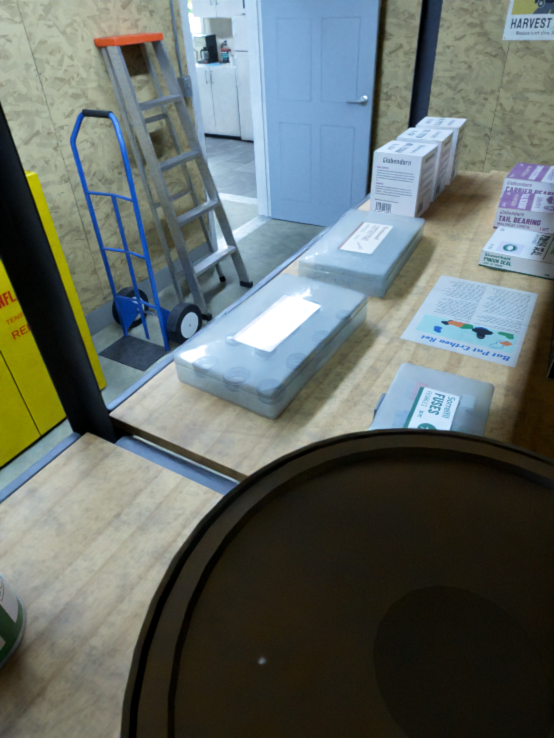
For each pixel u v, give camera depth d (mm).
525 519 157
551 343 540
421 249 761
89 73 2526
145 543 367
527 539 152
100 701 285
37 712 282
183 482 412
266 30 3614
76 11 2376
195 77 3154
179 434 457
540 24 3054
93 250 2860
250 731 115
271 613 136
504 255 682
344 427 457
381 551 150
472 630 131
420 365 528
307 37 3512
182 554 149
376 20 3260
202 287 3496
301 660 127
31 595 338
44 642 313
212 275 3641
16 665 302
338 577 144
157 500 398
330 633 132
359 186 3946
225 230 3262
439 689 120
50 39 2305
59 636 315
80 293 2864
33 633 317
